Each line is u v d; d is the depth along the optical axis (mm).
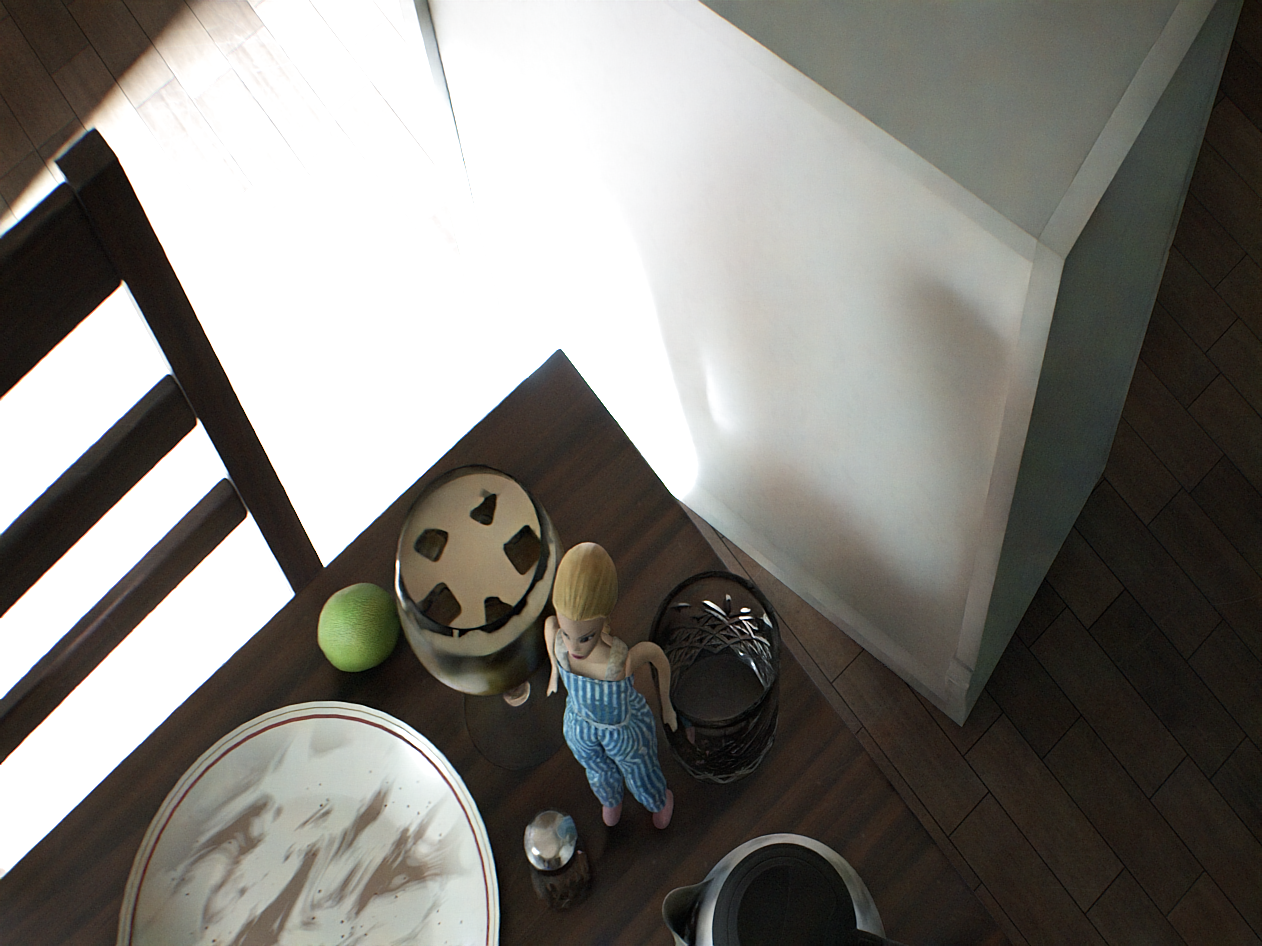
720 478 1912
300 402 2033
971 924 1038
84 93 2187
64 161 1029
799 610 1944
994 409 1424
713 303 1629
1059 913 1829
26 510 1151
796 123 1324
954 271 1322
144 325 1146
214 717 1082
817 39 1252
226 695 1087
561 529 1124
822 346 1546
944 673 1873
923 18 1258
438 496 938
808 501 1798
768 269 1513
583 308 1838
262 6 2230
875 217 1343
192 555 1287
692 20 1287
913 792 1874
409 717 1082
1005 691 1912
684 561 1117
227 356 2054
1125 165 1234
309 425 2023
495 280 1946
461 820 1041
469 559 926
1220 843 1854
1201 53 1309
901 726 1898
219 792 1050
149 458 1197
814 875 833
